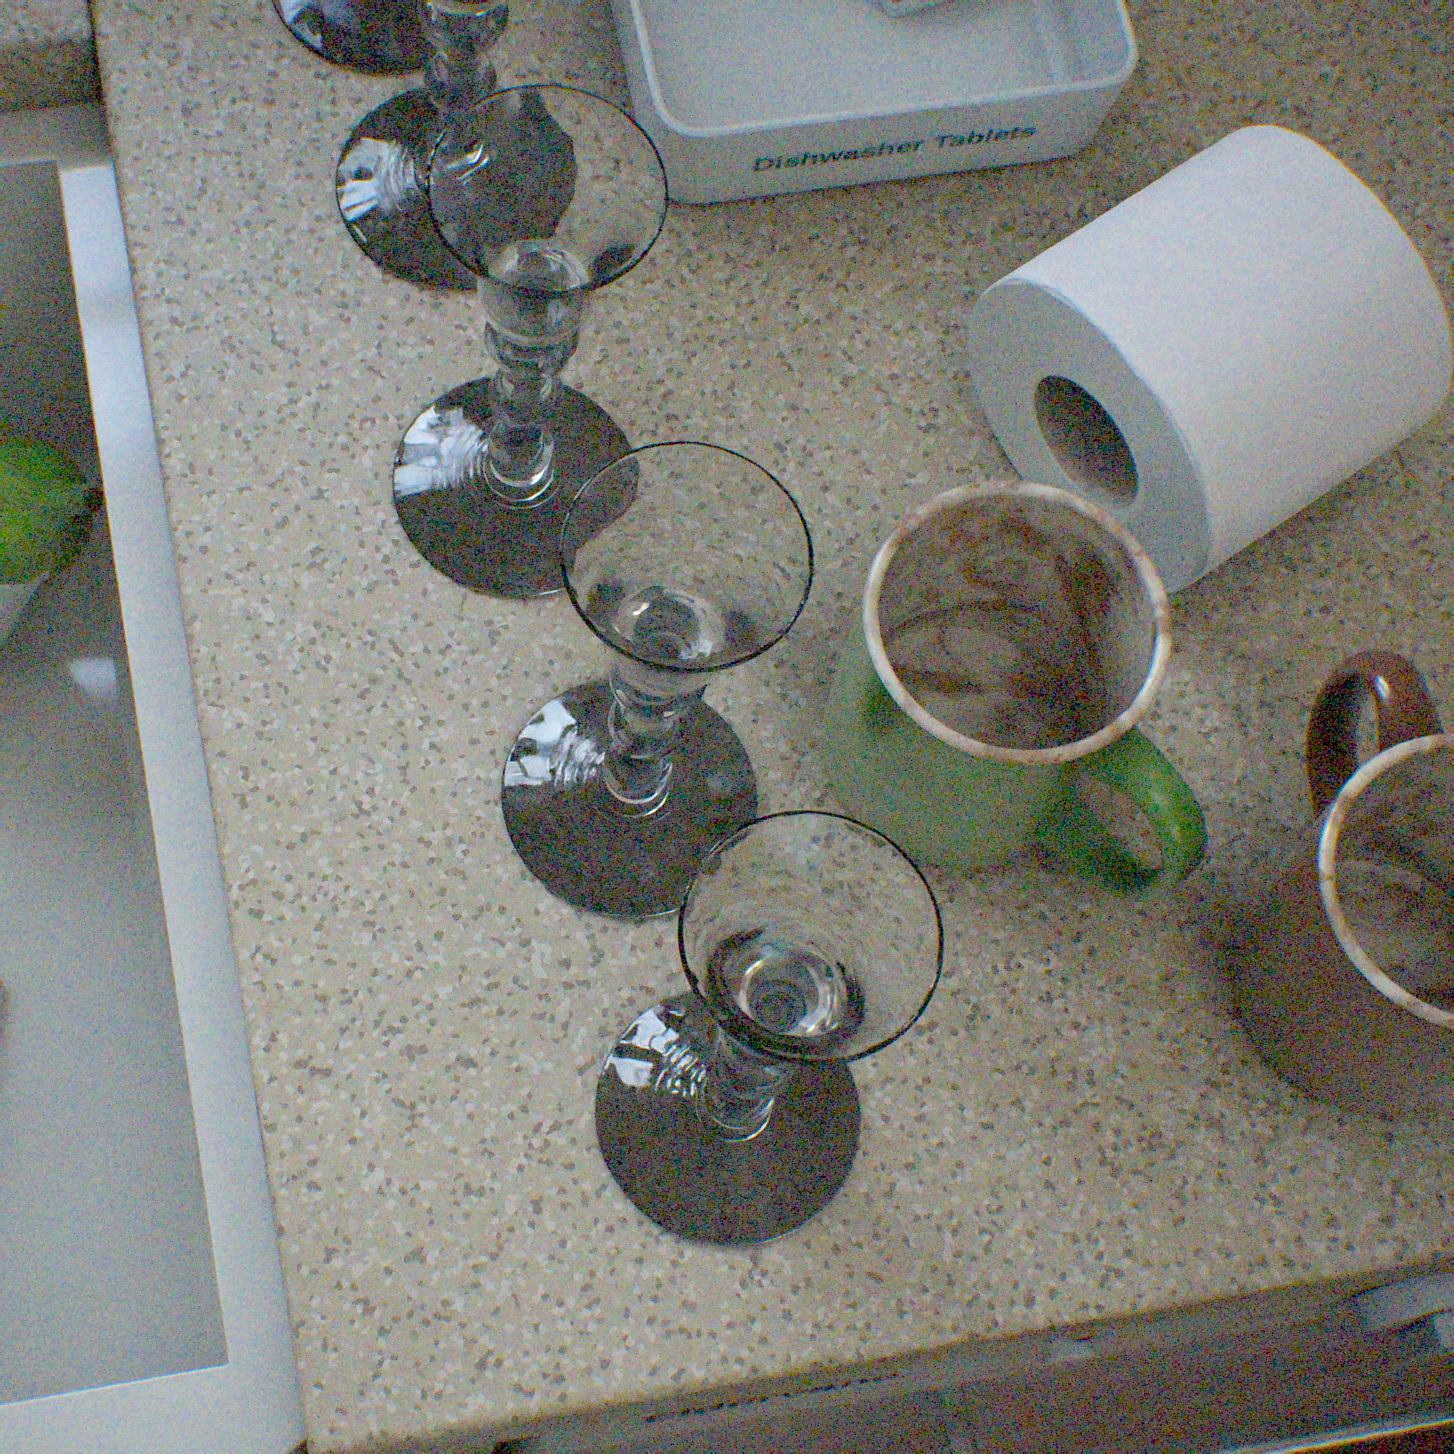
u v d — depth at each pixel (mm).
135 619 919
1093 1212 831
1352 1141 843
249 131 939
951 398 921
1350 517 915
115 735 1129
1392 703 797
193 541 887
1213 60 973
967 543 831
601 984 845
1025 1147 836
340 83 948
